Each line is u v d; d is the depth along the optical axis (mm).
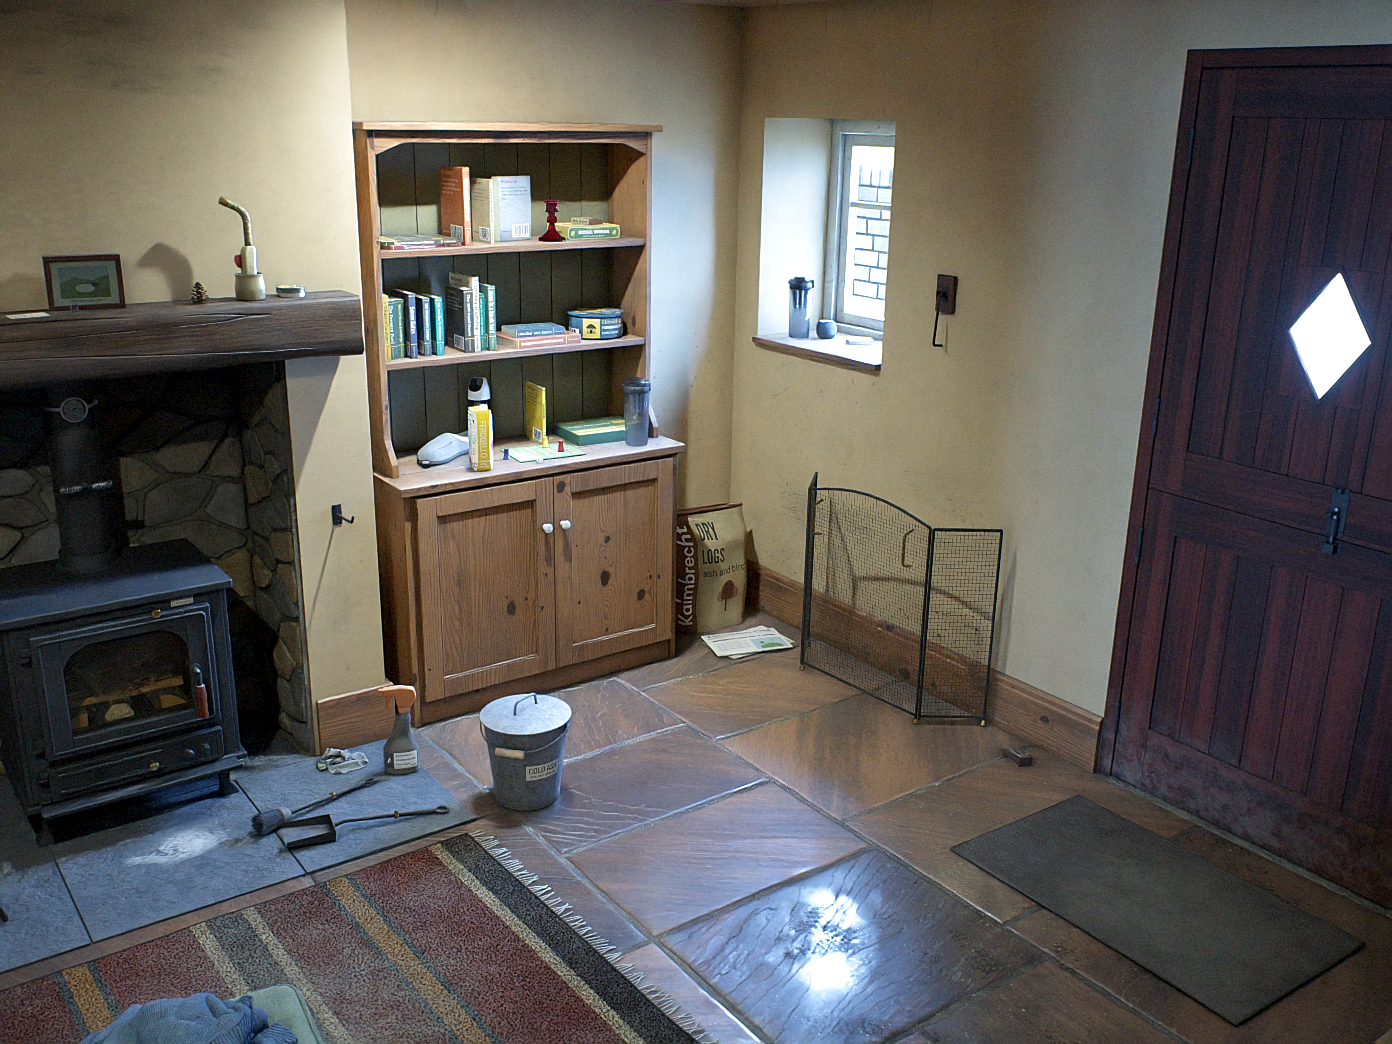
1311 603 3255
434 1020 2763
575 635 4339
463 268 4193
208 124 3260
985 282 3921
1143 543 3623
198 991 2840
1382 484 3061
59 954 2965
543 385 4483
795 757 3945
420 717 4077
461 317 4042
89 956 2964
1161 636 3629
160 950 2976
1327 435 3149
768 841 3487
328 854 3373
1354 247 3022
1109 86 3465
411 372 4179
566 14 4211
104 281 3161
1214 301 3332
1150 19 3335
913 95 4030
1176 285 3406
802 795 3730
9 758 3504
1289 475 3246
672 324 4777
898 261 4200
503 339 4202
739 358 4961
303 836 3439
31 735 3271
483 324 4092
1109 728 3824
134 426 3715
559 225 4214
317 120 3416
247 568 4011
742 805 3666
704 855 3415
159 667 3660
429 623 3985
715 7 4537
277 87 3335
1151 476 3565
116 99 3122
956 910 3200
